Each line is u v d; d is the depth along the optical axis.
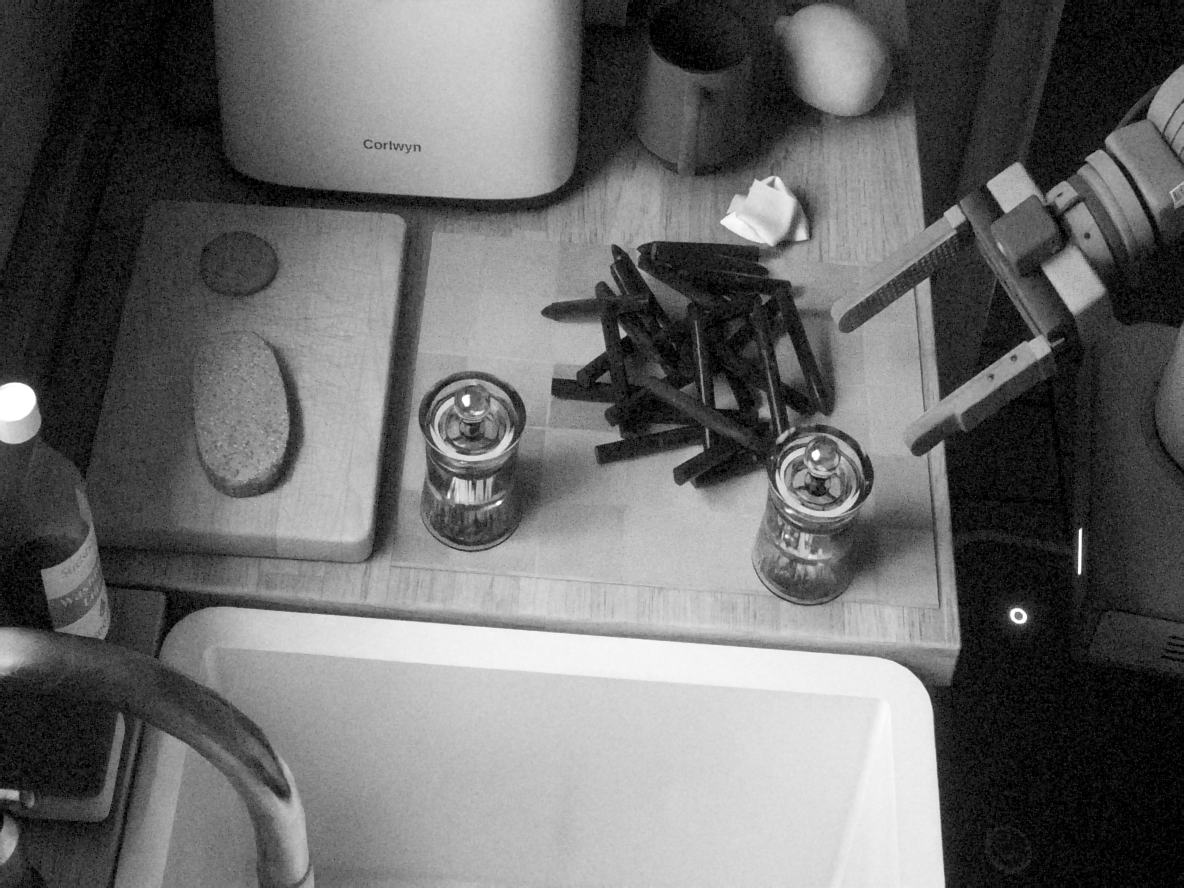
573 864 1.393
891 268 1.341
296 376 1.339
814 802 1.329
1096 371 1.734
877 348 1.412
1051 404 2.658
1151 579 1.598
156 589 1.262
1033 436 2.611
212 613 1.260
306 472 1.291
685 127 1.427
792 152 1.532
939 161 2.298
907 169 1.527
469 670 1.250
